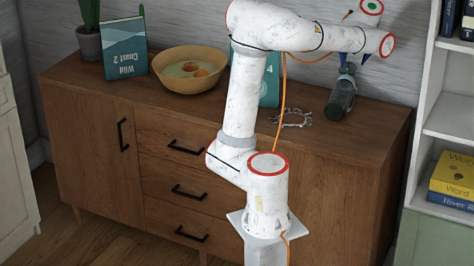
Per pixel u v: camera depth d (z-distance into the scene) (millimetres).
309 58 2547
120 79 2639
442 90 2312
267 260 2026
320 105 2439
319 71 2554
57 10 3043
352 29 1904
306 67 2573
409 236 2293
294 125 2320
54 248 3019
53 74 2691
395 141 2260
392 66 2399
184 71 2574
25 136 3443
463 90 2275
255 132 2298
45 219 3191
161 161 2589
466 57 2212
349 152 2185
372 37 1965
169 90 2555
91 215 3213
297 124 2334
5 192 2806
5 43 3151
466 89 2268
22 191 2902
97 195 2880
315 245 2426
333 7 2396
